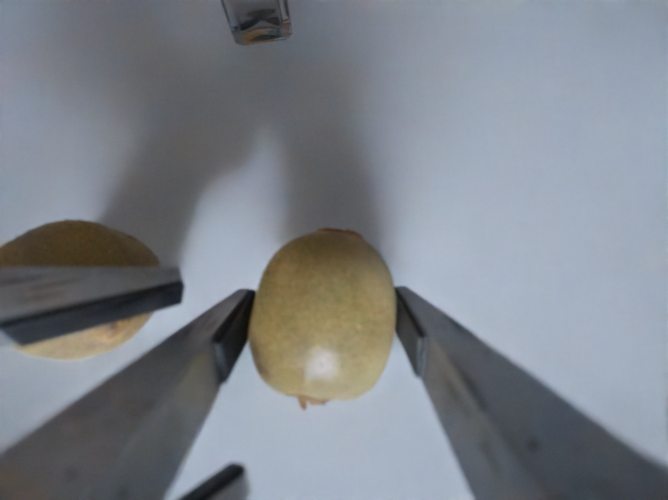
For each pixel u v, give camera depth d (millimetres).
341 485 89
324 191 140
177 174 148
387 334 78
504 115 160
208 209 138
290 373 72
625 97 163
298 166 148
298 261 78
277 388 77
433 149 150
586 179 138
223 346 67
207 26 213
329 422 96
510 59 182
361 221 132
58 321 57
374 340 74
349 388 74
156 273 68
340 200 137
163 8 228
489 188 138
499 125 156
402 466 90
